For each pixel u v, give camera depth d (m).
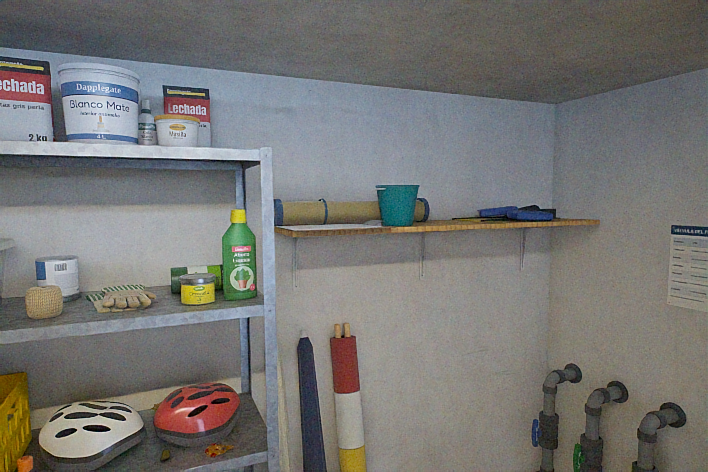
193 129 1.217
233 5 1.014
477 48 1.319
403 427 1.926
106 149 1.037
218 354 1.591
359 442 1.656
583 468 1.836
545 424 2.016
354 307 1.789
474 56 1.393
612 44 1.292
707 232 1.555
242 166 1.562
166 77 1.455
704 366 1.583
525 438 2.218
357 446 1.650
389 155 1.797
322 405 1.767
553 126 2.130
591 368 2.002
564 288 2.118
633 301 1.811
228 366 1.608
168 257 1.500
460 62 1.454
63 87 1.074
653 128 1.710
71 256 1.302
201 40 1.236
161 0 0.986
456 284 1.978
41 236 1.354
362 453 1.661
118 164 1.411
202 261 1.544
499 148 2.013
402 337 1.889
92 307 1.196
